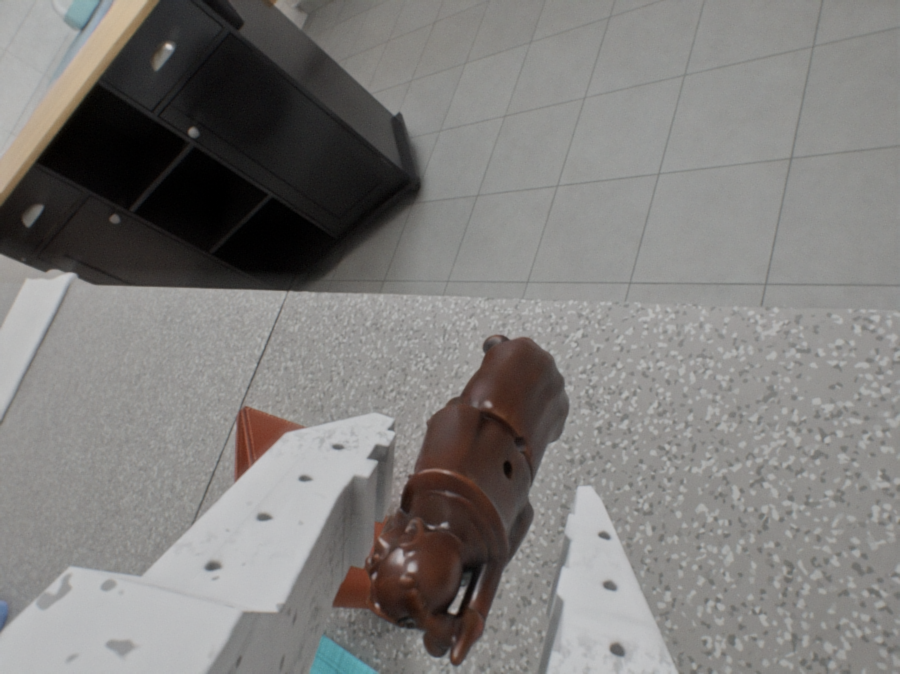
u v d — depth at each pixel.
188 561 0.068
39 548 0.673
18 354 1.034
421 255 1.941
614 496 0.285
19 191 1.738
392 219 2.123
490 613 0.301
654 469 0.278
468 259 1.793
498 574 0.080
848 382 0.242
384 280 2.012
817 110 1.285
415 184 2.005
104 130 1.976
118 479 0.616
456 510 0.079
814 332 0.258
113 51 1.486
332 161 1.903
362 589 0.315
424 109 2.277
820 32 1.353
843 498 0.228
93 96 1.930
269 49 1.638
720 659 0.233
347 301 0.484
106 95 1.937
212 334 0.610
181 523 0.509
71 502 0.667
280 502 0.081
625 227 1.481
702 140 1.439
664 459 0.277
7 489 0.816
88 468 0.674
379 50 2.715
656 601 0.255
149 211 1.943
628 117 1.616
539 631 0.282
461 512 0.079
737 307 0.283
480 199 1.867
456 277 1.795
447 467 0.083
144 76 1.572
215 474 0.506
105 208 1.844
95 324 0.851
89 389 0.767
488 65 2.126
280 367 0.508
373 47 2.766
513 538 0.091
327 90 1.823
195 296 0.673
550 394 0.113
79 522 0.634
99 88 1.916
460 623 0.072
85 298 0.930
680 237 1.374
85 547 0.603
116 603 0.051
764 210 1.272
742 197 1.316
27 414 0.887
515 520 0.094
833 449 0.237
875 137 1.186
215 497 0.493
